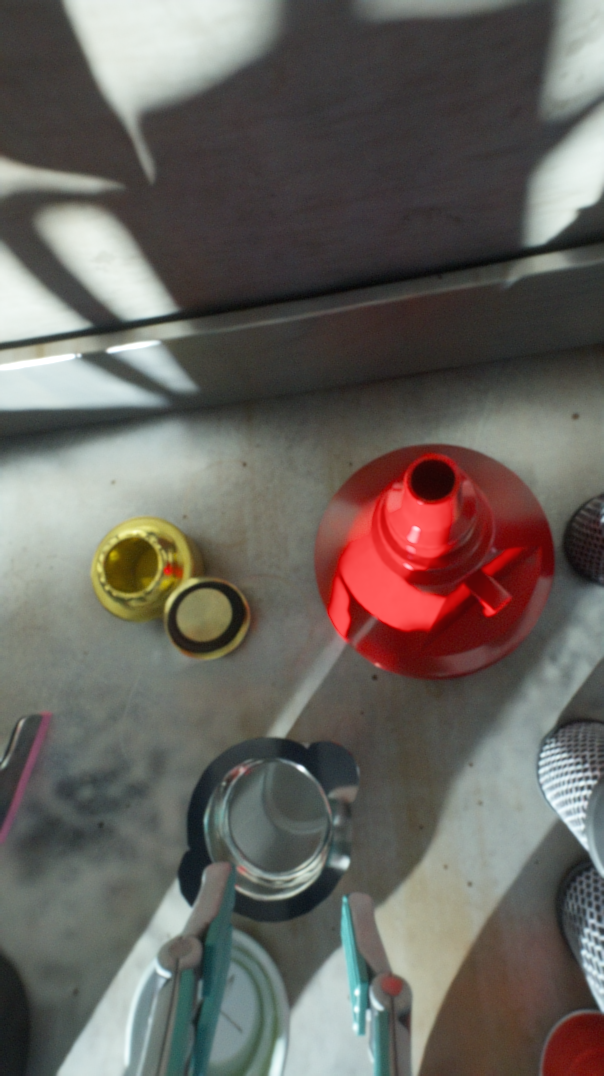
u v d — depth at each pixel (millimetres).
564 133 247
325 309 322
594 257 302
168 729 389
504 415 387
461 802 352
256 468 410
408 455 326
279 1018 332
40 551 426
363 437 401
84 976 372
